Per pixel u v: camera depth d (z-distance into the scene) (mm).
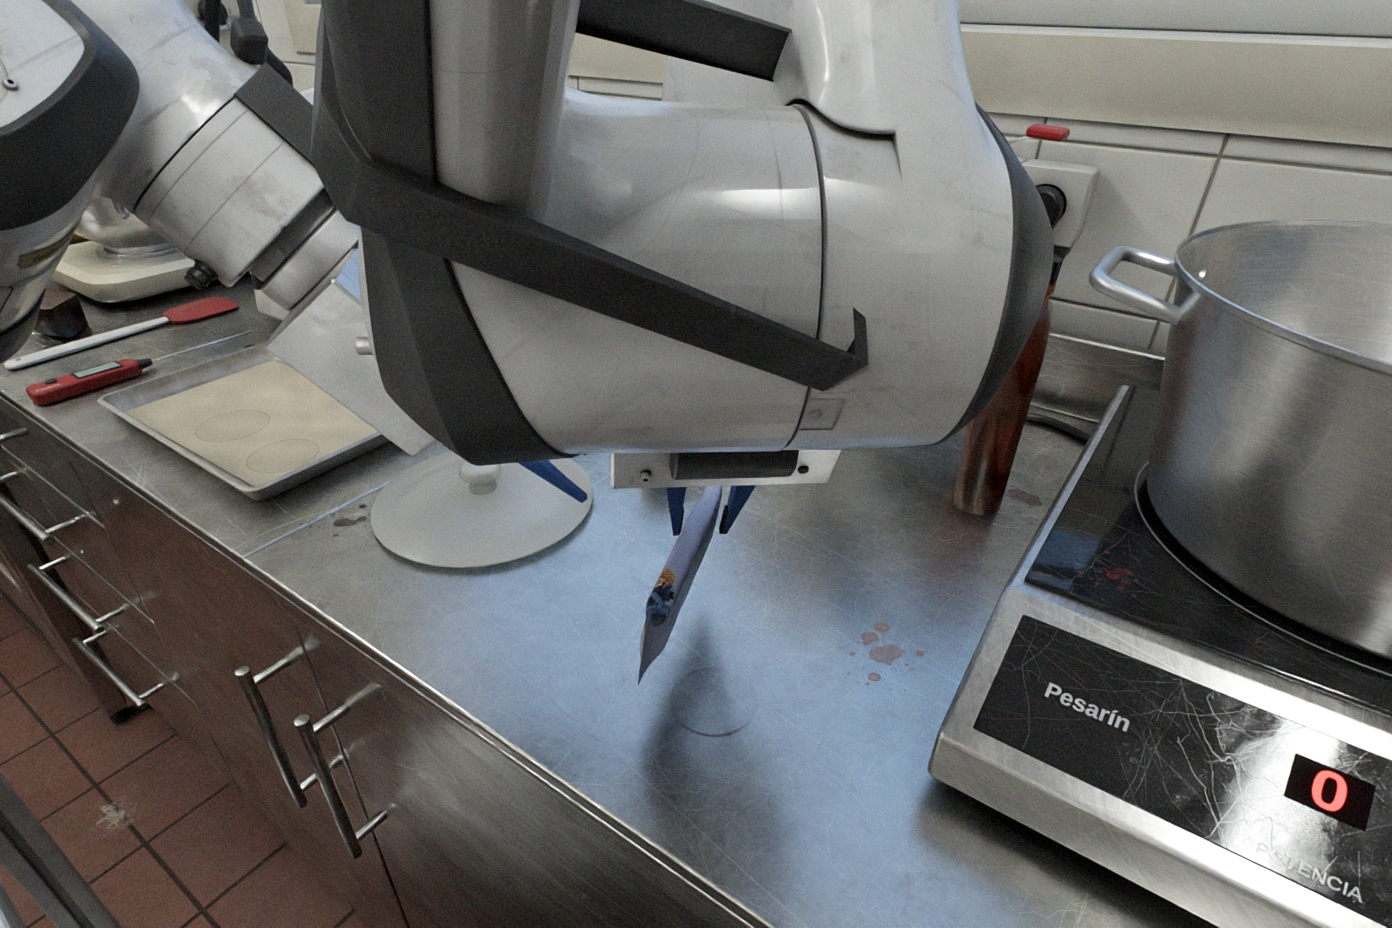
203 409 802
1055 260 566
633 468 408
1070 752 384
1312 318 533
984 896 383
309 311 340
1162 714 382
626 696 488
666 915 481
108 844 1351
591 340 175
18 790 1439
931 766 419
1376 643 379
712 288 174
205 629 865
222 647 856
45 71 261
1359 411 334
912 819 418
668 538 628
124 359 876
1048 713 396
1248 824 349
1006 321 185
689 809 422
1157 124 677
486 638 530
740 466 384
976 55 731
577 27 182
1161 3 706
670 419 194
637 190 172
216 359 868
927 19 190
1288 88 615
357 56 108
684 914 465
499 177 131
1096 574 441
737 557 608
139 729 1558
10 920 364
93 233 1040
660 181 173
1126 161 706
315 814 967
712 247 173
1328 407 344
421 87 111
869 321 180
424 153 124
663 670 507
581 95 185
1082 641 410
